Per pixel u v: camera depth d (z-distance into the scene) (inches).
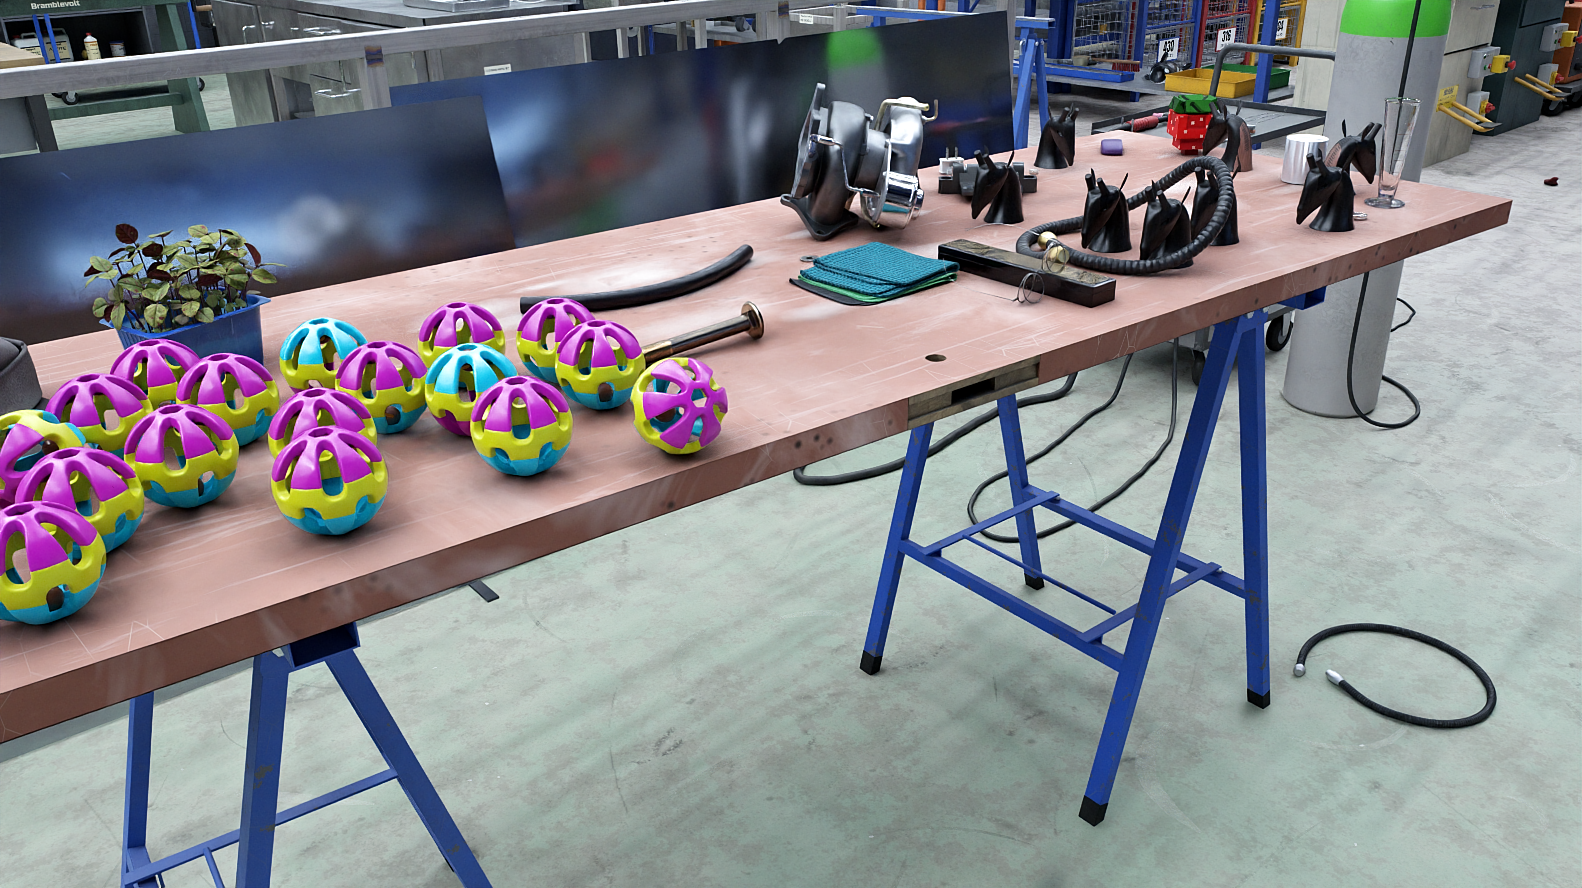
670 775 77.76
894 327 53.41
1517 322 149.21
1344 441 119.95
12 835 74.16
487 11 162.67
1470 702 82.65
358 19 170.68
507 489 40.12
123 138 278.18
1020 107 178.70
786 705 84.01
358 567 35.78
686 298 57.69
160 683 32.88
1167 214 58.69
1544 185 210.09
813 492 112.63
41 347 53.52
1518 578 96.63
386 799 76.32
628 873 70.22
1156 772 77.00
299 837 73.46
